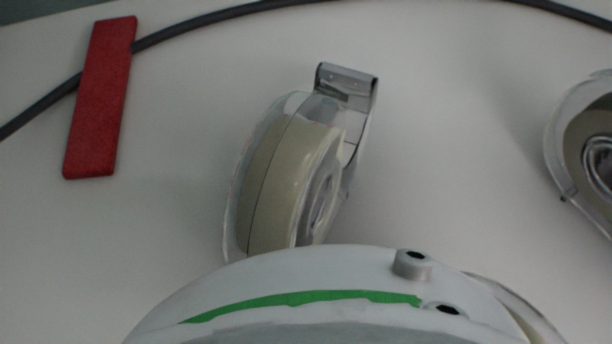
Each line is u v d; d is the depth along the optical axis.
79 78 0.303
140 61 0.310
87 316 0.254
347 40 0.301
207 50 0.308
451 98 0.280
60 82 0.311
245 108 0.289
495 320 0.079
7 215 0.280
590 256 0.240
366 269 0.084
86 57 0.307
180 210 0.270
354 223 0.258
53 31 0.330
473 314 0.077
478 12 0.302
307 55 0.299
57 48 0.323
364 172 0.267
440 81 0.284
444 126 0.273
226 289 0.086
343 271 0.084
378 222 0.257
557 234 0.246
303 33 0.306
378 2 0.311
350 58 0.295
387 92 0.284
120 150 0.287
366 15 0.307
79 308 0.256
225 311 0.079
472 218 0.253
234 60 0.303
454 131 0.272
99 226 0.271
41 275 0.264
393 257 0.090
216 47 0.308
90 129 0.286
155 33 0.309
